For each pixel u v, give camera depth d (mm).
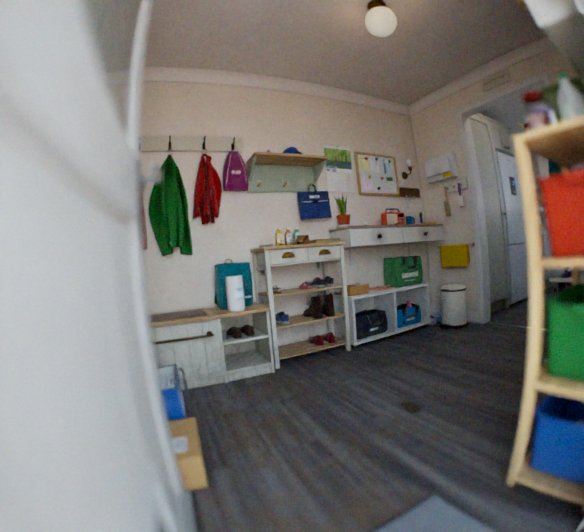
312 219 2577
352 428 1229
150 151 2035
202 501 810
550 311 652
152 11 1381
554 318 641
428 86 2577
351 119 2785
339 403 1486
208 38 1763
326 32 1819
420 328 2719
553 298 694
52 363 198
